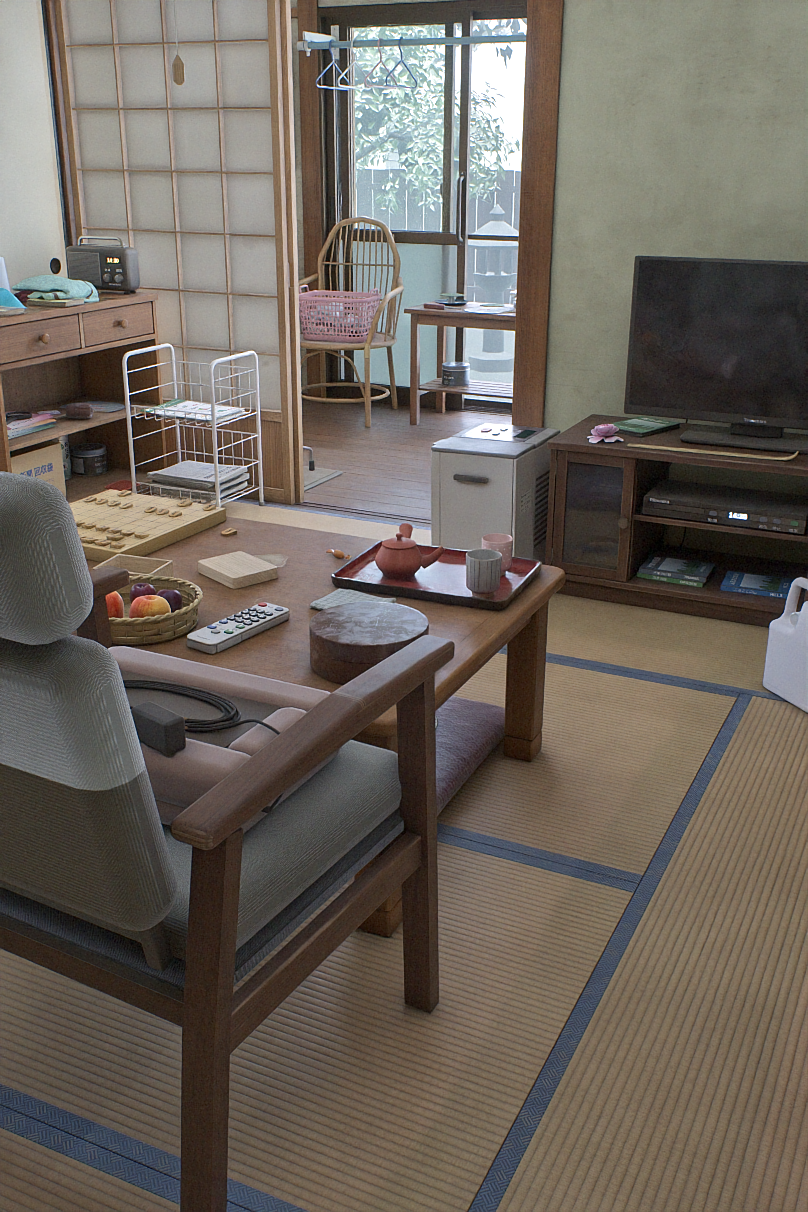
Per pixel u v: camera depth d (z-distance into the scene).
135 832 1.323
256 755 1.446
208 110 4.358
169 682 1.829
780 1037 1.907
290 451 4.645
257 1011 1.495
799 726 2.930
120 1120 1.739
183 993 1.458
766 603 3.510
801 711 3.008
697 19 3.539
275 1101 1.773
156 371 4.705
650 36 3.608
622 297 3.888
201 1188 1.464
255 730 1.660
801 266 3.372
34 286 4.316
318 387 6.741
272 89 4.194
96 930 1.565
